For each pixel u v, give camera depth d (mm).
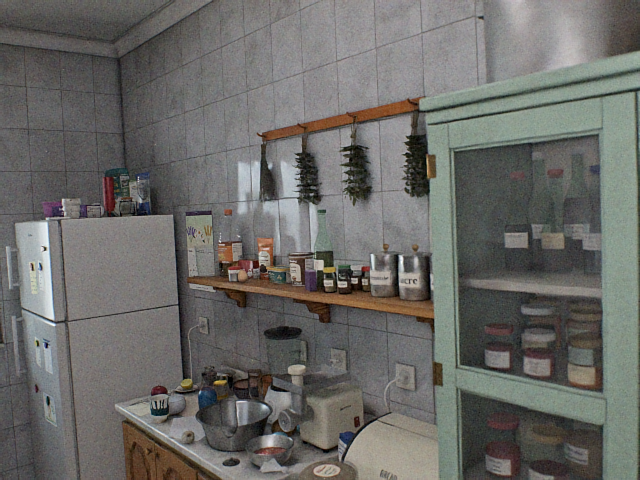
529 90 1058
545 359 1197
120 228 2906
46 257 2726
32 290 2977
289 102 2344
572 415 1044
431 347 1865
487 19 1208
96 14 3067
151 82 3315
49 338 2789
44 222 2717
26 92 3292
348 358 2177
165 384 3079
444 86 1755
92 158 3552
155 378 3040
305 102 2266
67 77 3443
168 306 3090
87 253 2797
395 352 1989
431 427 1712
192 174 3010
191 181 3024
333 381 1920
